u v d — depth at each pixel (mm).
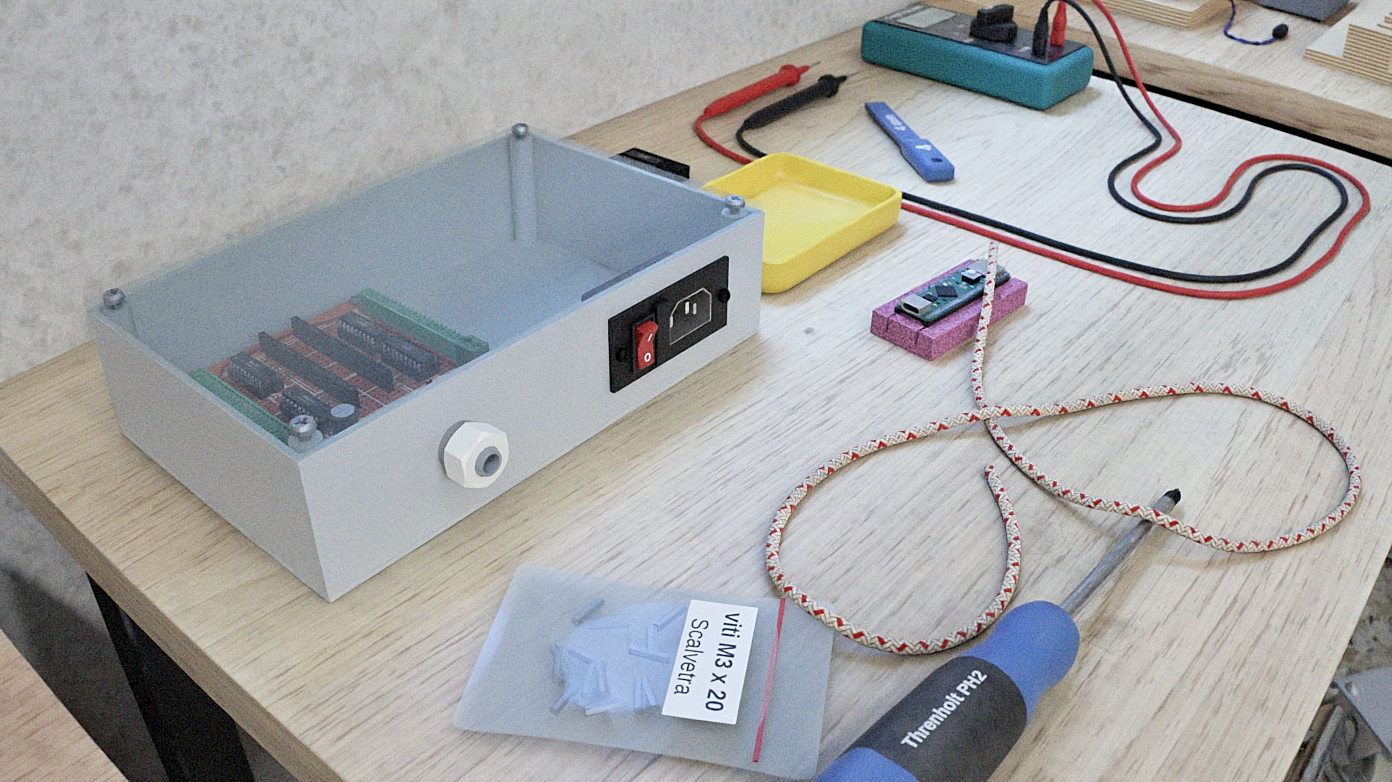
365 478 361
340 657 350
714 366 488
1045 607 339
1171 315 531
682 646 344
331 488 352
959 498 419
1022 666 318
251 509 379
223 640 354
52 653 538
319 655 350
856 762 282
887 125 697
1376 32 773
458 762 319
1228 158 696
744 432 450
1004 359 496
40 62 434
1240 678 346
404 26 573
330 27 539
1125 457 440
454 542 395
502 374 393
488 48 621
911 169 661
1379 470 434
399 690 340
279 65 526
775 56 825
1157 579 384
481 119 637
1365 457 441
